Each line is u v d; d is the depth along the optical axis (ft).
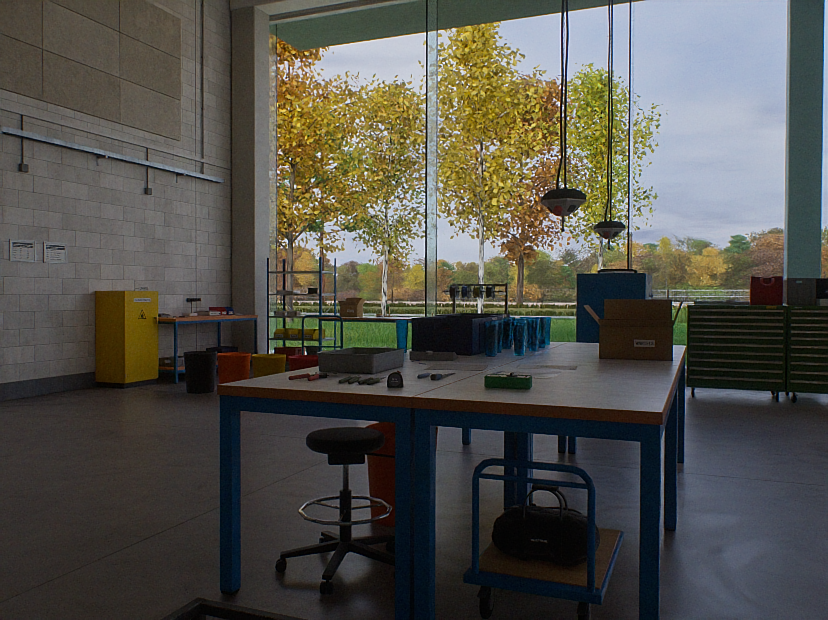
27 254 27.325
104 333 30.188
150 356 31.143
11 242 26.666
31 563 10.549
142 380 30.718
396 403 8.464
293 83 80.695
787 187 34.320
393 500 12.199
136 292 30.337
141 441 19.262
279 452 17.978
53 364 28.487
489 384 9.216
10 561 10.625
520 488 13.046
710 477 15.644
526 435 12.987
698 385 27.642
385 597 9.404
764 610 9.051
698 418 23.120
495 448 18.523
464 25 42.217
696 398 27.590
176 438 19.675
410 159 129.101
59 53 28.466
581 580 8.417
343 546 10.210
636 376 10.547
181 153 35.121
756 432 20.791
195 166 36.293
